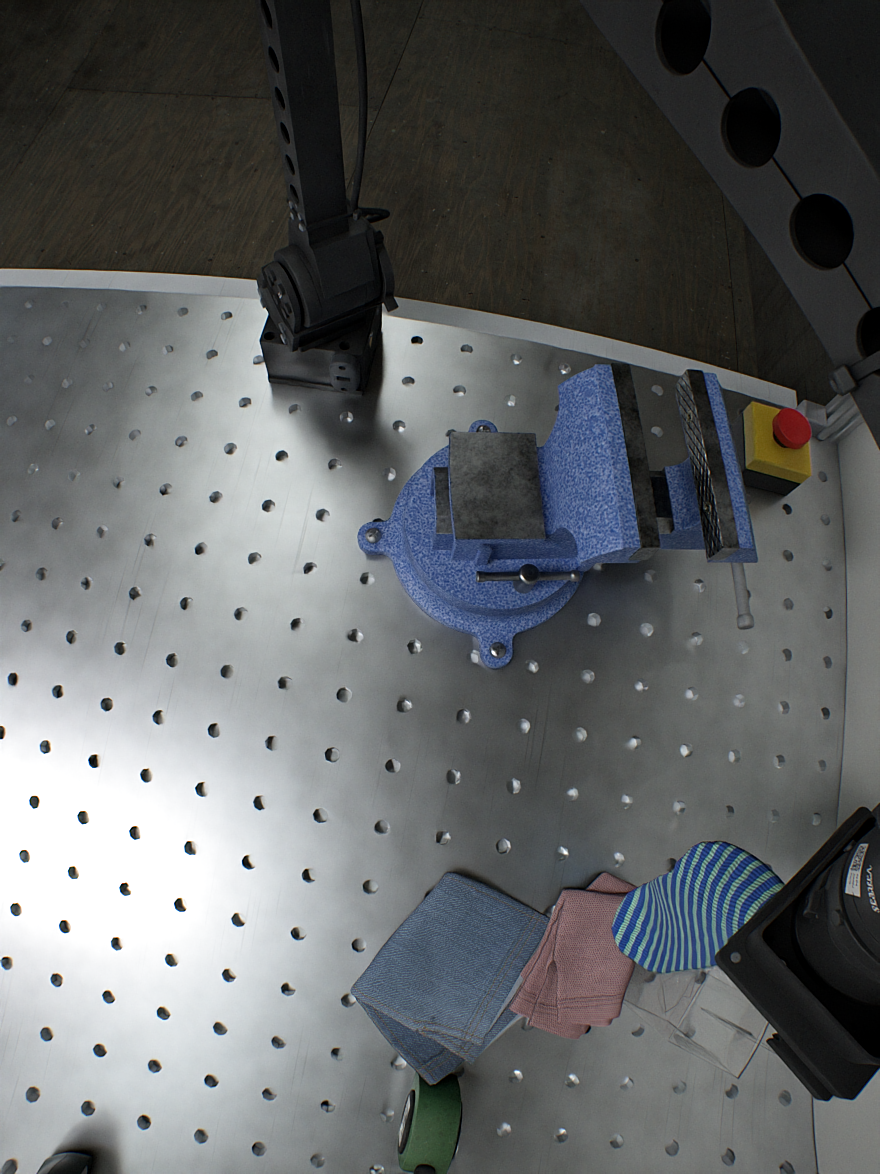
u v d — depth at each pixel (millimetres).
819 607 610
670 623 601
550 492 504
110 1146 457
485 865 539
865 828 258
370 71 2087
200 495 621
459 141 1973
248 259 1795
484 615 568
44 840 529
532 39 2190
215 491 623
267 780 553
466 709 575
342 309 516
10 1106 463
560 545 525
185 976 503
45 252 1807
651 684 585
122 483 636
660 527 523
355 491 627
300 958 512
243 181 1893
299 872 533
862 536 598
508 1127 480
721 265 1864
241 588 598
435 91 2058
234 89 2044
